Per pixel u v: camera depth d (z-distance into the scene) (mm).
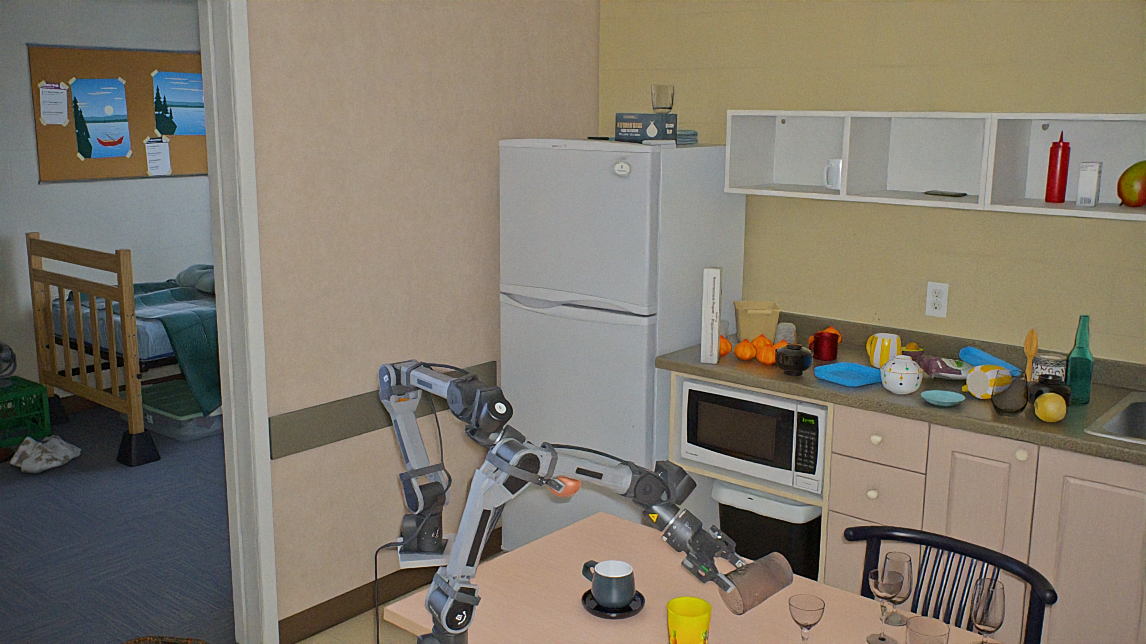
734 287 3899
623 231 3497
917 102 3485
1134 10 3044
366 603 3722
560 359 3744
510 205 3815
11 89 5590
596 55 4283
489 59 3833
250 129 3116
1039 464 2798
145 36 6099
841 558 3220
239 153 3100
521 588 2282
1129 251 3142
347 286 3480
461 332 3907
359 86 3411
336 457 3539
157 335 5231
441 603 1868
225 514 4586
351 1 3344
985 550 2335
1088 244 3212
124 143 6077
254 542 3345
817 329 3818
